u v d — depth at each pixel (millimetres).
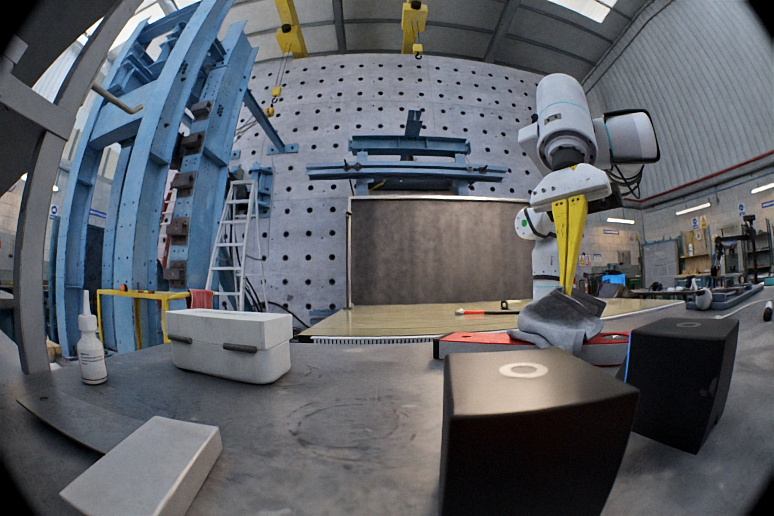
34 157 92
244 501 66
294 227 5579
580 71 7253
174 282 2385
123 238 1604
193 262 2703
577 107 317
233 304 3735
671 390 71
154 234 1932
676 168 4483
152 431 76
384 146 4254
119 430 71
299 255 5533
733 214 2738
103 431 63
